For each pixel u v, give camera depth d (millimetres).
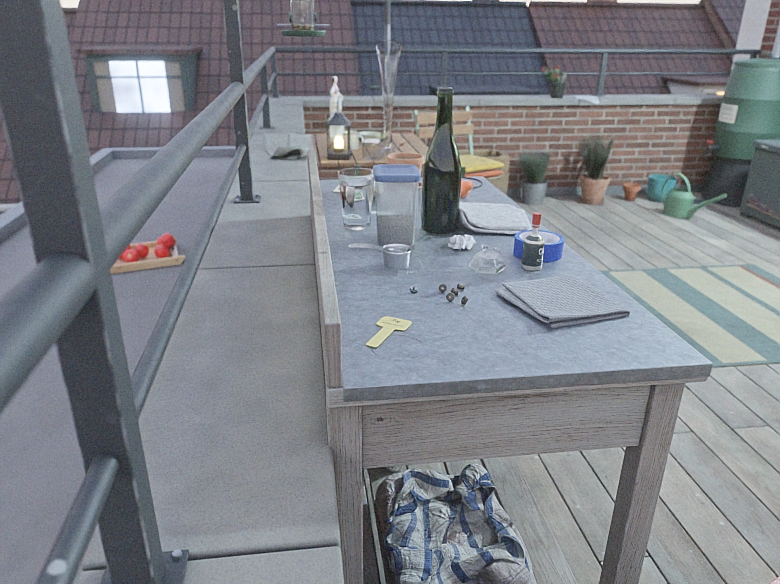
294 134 3121
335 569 637
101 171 5856
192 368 1005
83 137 453
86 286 443
